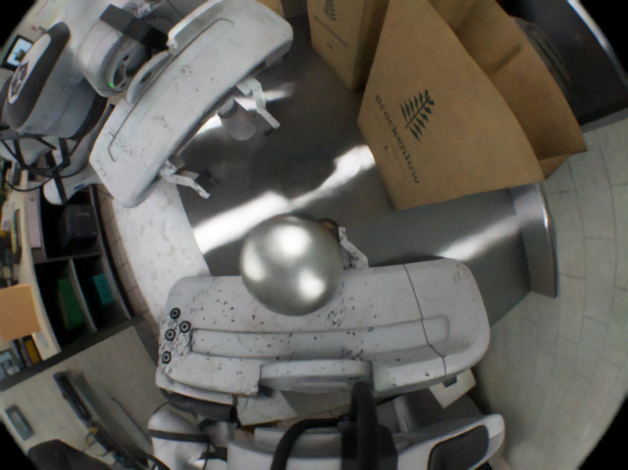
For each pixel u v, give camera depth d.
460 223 0.405
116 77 0.113
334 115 0.417
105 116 0.127
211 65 0.124
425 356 0.087
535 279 0.364
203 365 0.101
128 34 0.077
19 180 0.560
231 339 0.114
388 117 0.266
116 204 0.661
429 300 0.114
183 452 0.263
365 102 0.319
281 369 0.089
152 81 0.118
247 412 0.650
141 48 0.102
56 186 0.287
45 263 0.729
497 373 0.684
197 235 0.445
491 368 0.746
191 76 0.124
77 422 0.392
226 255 0.442
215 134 0.436
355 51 0.284
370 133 0.367
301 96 0.420
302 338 0.112
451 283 0.118
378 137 0.339
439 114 0.161
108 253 1.430
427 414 0.928
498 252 0.398
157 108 0.129
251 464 0.051
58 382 0.419
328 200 0.424
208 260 0.445
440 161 0.196
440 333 0.101
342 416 1.349
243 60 0.126
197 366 0.100
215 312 0.124
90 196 1.332
